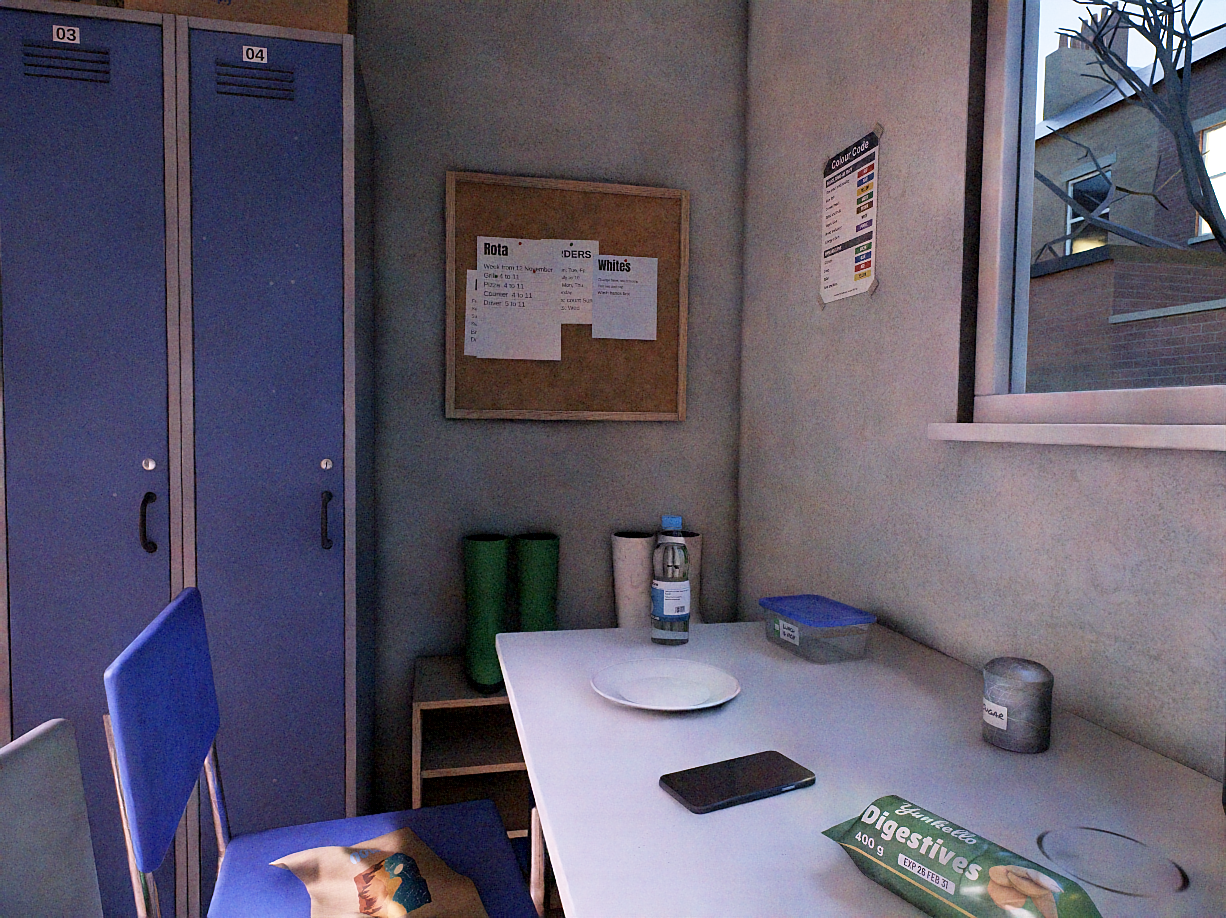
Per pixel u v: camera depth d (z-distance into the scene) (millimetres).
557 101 1962
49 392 1353
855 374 1527
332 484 1462
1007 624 1120
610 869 639
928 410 1300
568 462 2015
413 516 1937
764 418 1950
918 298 1328
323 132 1427
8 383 1339
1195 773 831
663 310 2032
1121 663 933
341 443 1461
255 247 1412
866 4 1490
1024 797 772
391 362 1907
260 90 1401
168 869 1434
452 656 1965
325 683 1477
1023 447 1090
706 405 2088
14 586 1356
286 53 1407
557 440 2006
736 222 2080
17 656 1363
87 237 1353
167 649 922
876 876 604
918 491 1327
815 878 630
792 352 1798
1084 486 987
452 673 1833
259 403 1427
